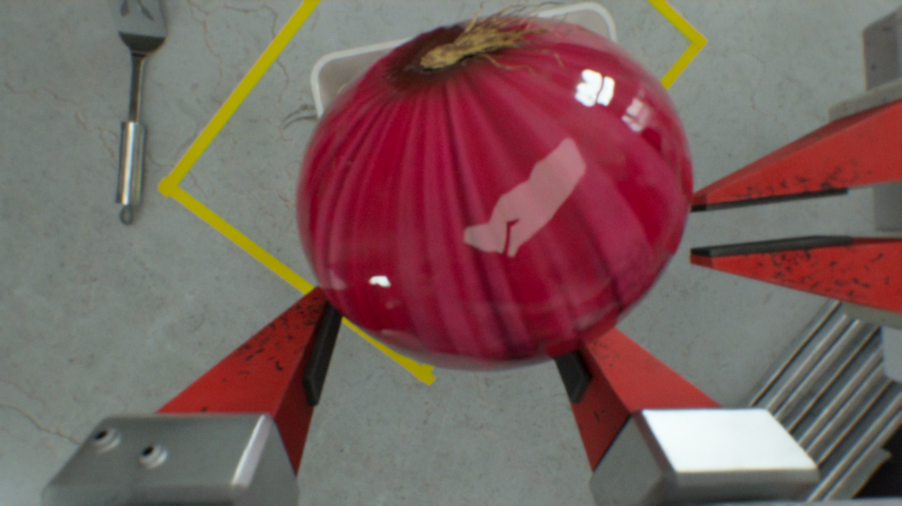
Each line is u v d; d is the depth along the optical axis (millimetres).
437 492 463
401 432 454
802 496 465
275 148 417
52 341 422
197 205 418
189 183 416
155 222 417
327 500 456
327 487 455
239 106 412
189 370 434
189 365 433
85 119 404
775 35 436
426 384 450
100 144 407
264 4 404
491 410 457
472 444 460
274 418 55
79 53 398
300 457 68
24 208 409
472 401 455
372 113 54
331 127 59
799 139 94
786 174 83
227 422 50
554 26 58
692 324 462
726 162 446
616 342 77
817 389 470
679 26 429
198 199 418
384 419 451
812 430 449
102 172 410
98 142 407
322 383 76
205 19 402
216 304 429
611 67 51
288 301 433
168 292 425
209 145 413
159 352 430
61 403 429
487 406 457
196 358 433
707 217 451
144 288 423
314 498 455
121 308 423
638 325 458
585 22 392
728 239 455
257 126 414
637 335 459
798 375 442
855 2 438
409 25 414
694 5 428
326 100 387
